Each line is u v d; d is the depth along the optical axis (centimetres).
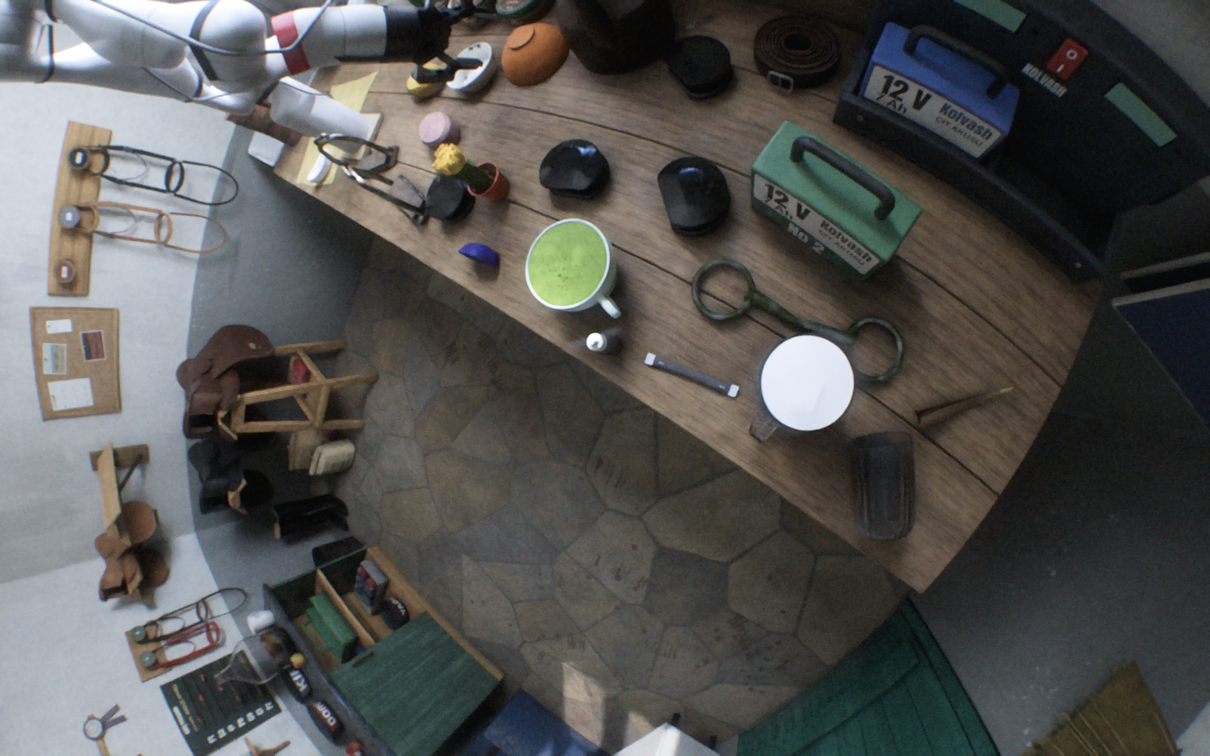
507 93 47.4
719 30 33.8
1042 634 39.4
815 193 25.6
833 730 80.9
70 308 64.5
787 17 28.1
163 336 109.3
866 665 90.5
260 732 102.1
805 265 34.4
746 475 118.4
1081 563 38.2
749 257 36.8
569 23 32.6
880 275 31.1
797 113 32.1
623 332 43.5
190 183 89.8
